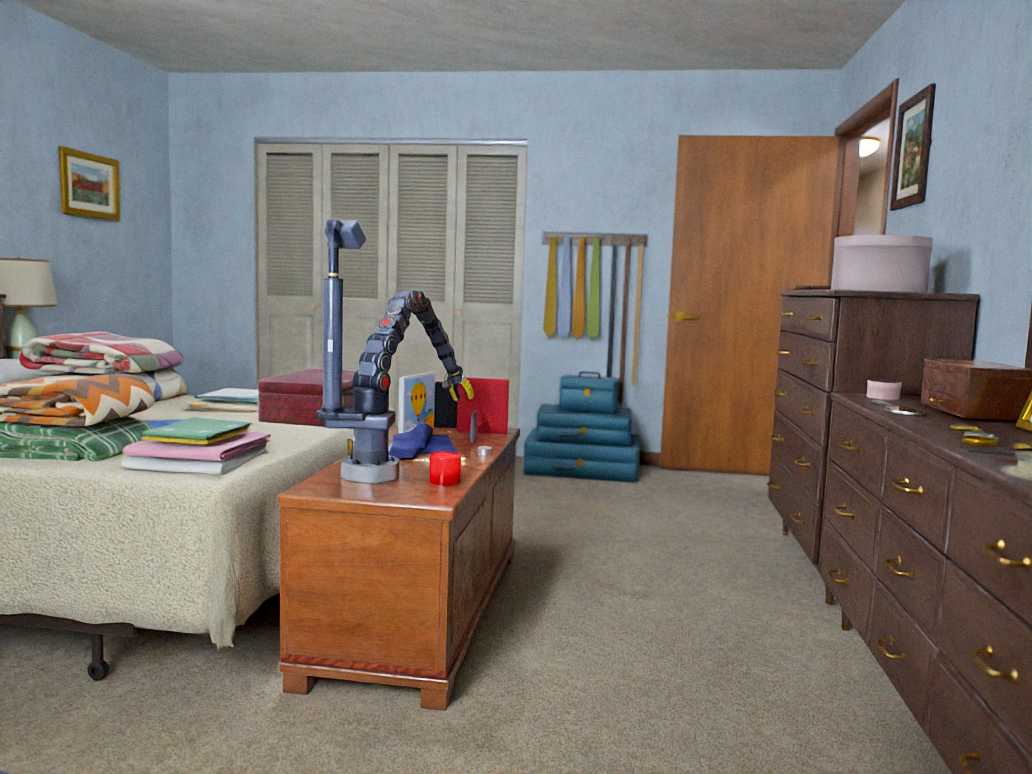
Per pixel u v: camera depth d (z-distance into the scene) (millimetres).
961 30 2756
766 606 2675
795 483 2979
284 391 2652
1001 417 1970
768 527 3593
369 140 4879
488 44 4173
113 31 4172
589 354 4796
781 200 4416
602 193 4676
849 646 2390
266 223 5046
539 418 4417
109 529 1873
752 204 4442
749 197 4440
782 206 4419
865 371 2558
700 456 4646
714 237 4493
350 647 1972
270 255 5074
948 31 2874
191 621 1849
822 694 2094
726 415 4597
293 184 5004
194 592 1844
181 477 1914
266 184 5019
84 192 4260
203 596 1848
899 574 1754
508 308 4874
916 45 3204
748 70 4477
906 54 3320
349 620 1964
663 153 4598
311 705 1952
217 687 2022
